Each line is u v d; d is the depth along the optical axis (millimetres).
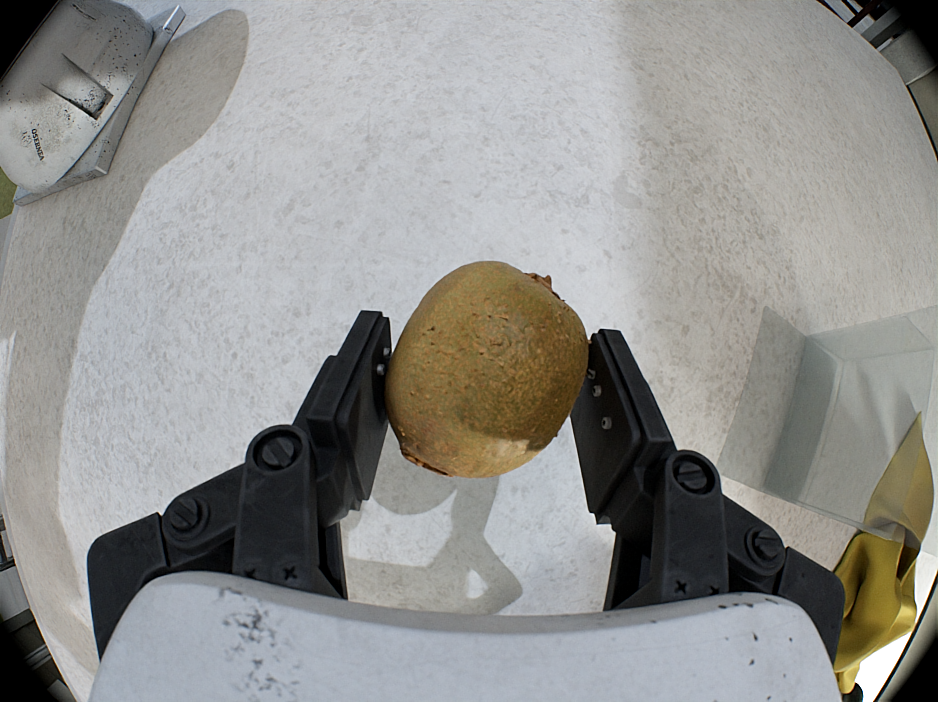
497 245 184
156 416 172
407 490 176
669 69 196
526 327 75
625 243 186
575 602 175
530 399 76
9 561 629
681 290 186
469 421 74
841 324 191
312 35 188
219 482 55
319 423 61
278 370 177
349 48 188
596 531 178
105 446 168
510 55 191
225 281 178
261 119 183
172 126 181
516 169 186
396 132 185
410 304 181
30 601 149
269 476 52
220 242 179
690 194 190
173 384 173
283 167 182
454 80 189
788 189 195
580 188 187
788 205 194
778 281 190
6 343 165
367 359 76
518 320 75
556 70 192
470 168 186
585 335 89
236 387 175
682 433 182
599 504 76
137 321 174
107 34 118
